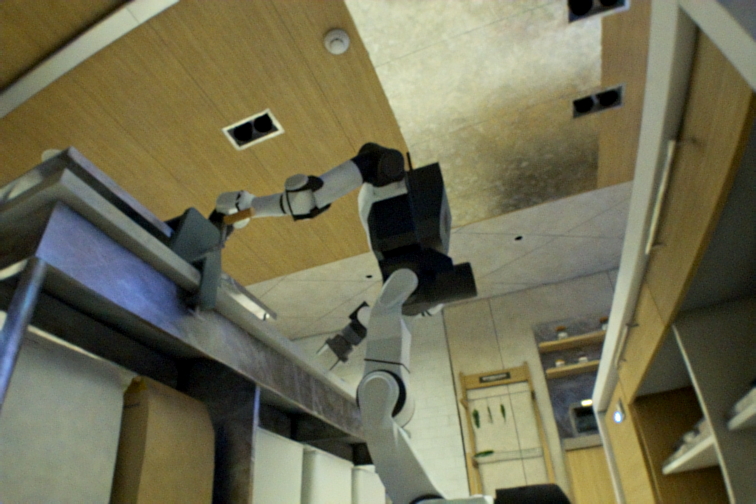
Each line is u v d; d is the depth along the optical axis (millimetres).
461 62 2319
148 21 2076
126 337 1329
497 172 3020
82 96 2419
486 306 4688
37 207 866
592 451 3167
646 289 1131
